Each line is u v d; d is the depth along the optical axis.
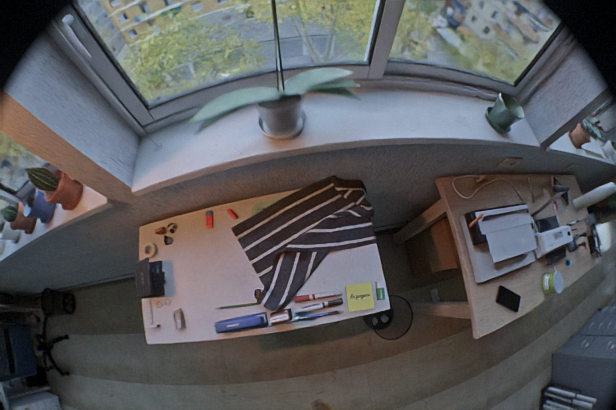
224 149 0.496
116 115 0.397
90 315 1.374
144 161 0.498
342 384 1.297
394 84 0.520
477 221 0.639
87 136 0.307
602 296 1.306
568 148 0.530
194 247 0.676
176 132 0.513
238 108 0.387
